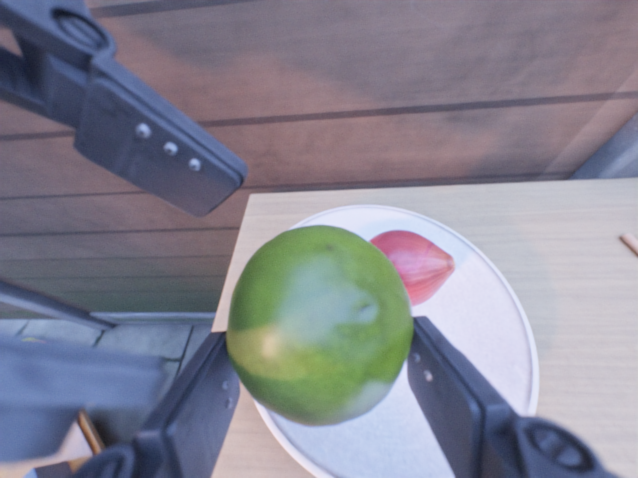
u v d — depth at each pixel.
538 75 0.244
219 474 0.166
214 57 0.238
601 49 0.225
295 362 0.056
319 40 0.225
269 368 0.058
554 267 0.241
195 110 0.283
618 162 0.294
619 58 0.230
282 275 0.063
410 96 0.264
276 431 0.144
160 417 0.053
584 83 0.249
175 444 0.052
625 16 0.206
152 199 0.411
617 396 0.175
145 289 0.756
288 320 0.057
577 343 0.198
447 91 0.259
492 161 0.330
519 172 0.345
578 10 0.204
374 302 0.062
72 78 0.050
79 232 0.501
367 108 0.276
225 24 0.217
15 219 0.469
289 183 0.373
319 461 0.136
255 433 0.179
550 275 0.236
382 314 0.062
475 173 0.348
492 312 0.186
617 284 0.225
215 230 0.482
